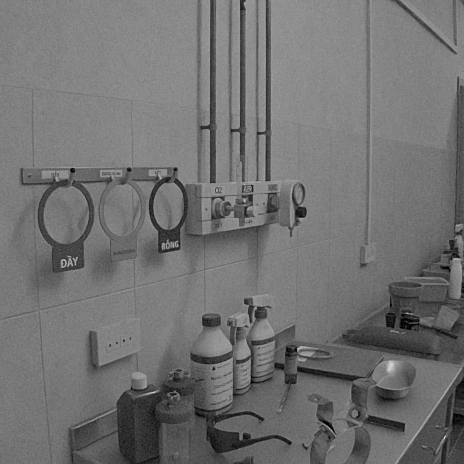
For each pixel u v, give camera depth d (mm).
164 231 1184
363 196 2253
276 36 1598
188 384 1093
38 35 924
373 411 1224
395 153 2577
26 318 946
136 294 1179
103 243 1091
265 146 1528
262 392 1346
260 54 1531
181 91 1259
